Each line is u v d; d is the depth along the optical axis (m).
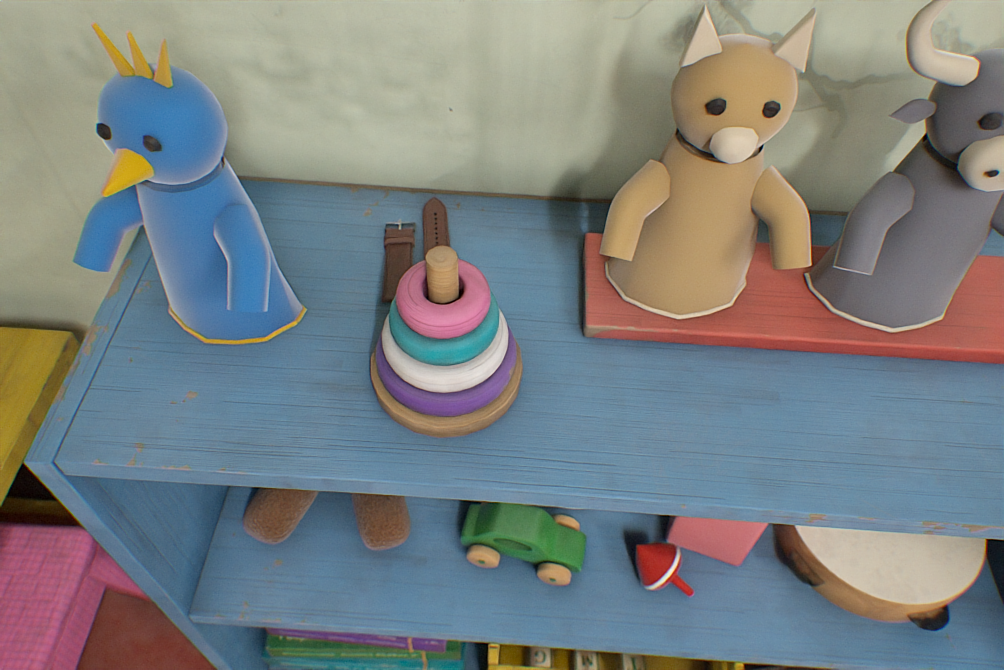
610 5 0.552
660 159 0.515
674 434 0.540
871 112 0.607
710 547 0.788
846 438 0.541
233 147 0.675
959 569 0.754
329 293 0.613
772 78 0.443
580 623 0.761
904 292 0.556
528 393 0.558
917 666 0.743
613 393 0.560
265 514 0.770
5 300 0.867
